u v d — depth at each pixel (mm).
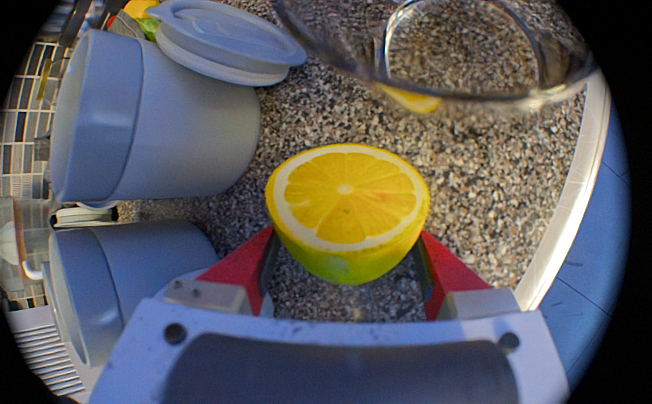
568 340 651
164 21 93
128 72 89
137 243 145
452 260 97
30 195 337
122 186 110
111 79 82
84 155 83
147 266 141
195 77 120
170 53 103
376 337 58
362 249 88
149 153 108
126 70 88
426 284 96
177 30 92
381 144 134
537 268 97
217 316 64
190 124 120
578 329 630
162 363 51
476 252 114
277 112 164
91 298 105
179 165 126
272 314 171
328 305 154
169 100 108
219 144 139
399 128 129
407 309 131
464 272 90
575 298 655
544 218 96
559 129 88
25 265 233
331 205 103
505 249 106
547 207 95
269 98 166
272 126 166
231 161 152
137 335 56
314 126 152
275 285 171
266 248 113
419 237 116
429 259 101
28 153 307
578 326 632
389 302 136
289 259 165
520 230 102
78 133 77
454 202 119
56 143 116
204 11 132
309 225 97
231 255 104
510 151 103
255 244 112
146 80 97
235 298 79
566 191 89
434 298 91
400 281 133
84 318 99
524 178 100
